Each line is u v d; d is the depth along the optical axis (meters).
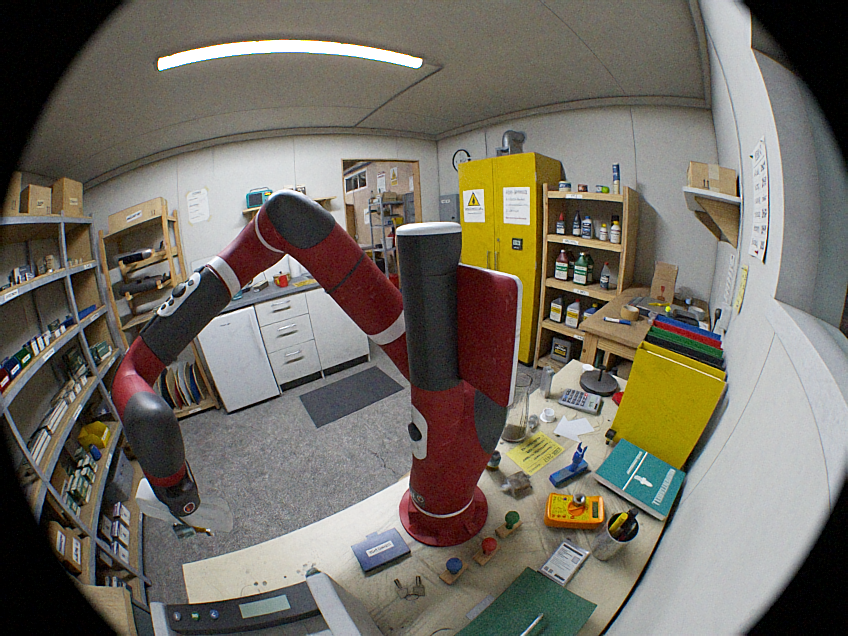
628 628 0.155
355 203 5.428
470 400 0.428
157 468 0.207
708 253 1.253
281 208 0.372
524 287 2.243
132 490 0.808
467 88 1.651
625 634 0.145
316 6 0.552
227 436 1.660
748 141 0.280
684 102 0.932
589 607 0.239
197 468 1.302
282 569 0.376
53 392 0.452
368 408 2.069
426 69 1.332
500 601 0.297
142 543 0.580
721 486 0.224
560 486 0.579
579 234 1.897
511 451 0.718
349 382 2.402
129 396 0.217
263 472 1.404
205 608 0.140
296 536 0.466
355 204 5.439
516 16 0.705
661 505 0.398
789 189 0.131
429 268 0.318
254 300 1.874
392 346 0.541
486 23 0.798
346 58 1.073
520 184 1.965
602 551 0.357
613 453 0.594
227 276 0.414
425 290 0.329
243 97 1.163
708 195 0.571
